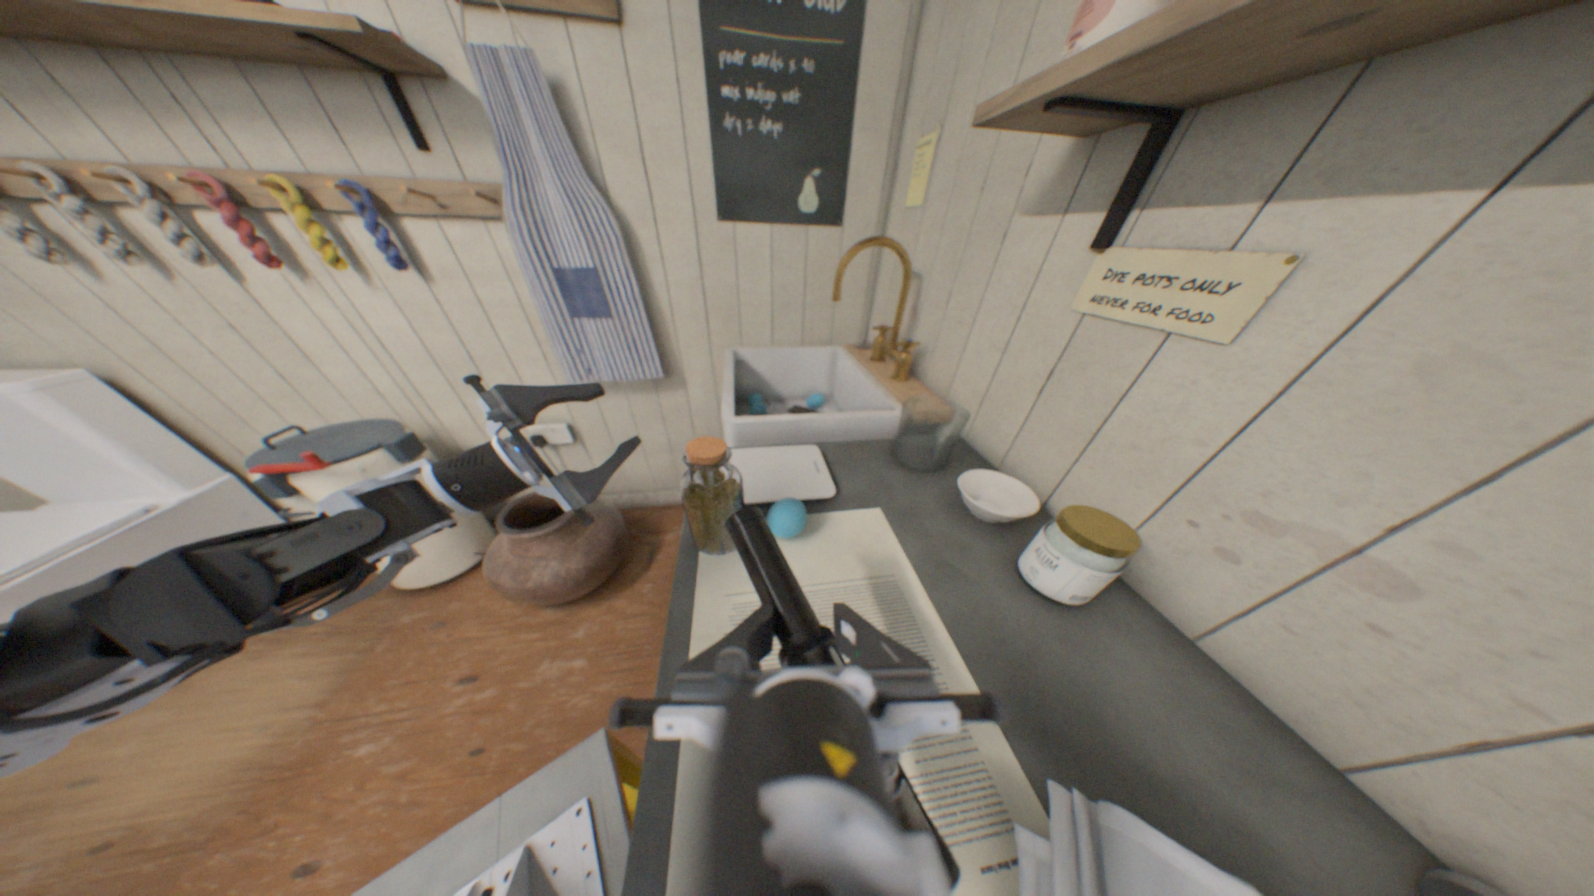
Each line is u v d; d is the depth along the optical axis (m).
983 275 0.671
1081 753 0.295
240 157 0.790
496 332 1.101
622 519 1.286
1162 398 0.399
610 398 1.301
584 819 0.476
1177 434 0.387
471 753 0.871
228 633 0.205
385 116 0.785
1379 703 0.272
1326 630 0.295
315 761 0.849
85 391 0.960
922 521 0.534
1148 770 0.287
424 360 1.119
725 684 0.144
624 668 1.052
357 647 1.078
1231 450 0.345
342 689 0.981
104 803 0.777
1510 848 0.227
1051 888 0.212
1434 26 0.218
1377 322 0.261
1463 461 0.234
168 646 0.206
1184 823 0.261
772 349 1.192
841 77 0.858
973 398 0.724
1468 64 0.223
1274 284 0.308
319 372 1.093
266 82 0.731
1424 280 0.243
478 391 0.296
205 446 1.182
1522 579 0.218
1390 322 0.256
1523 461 0.218
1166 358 0.392
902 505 0.564
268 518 1.326
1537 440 0.211
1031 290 0.567
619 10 0.743
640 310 1.066
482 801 0.799
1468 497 0.233
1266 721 0.320
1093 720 0.316
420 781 0.825
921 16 0.814
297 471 0.899
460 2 0.671
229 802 0.785
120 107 0.722
